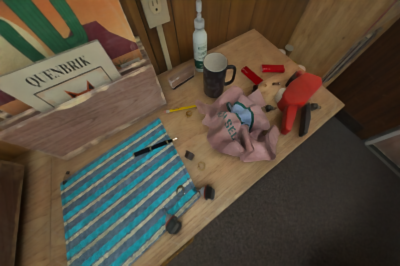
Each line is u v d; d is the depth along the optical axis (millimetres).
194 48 401
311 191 1081
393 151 1130
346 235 954
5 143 353
